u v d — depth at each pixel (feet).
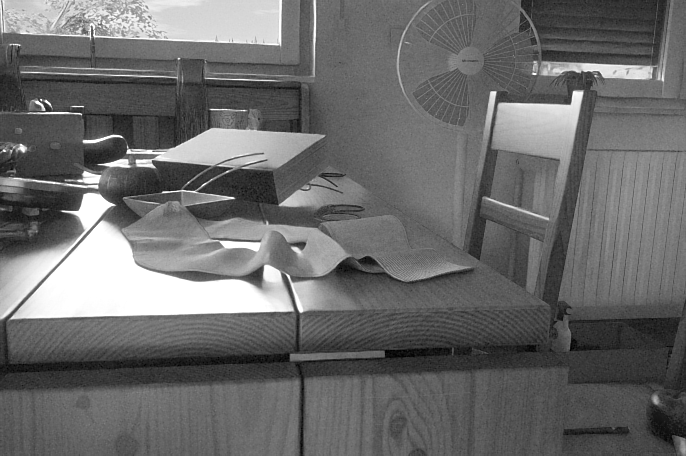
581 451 2.719
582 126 4.004
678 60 8.376
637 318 8.623
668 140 8.219
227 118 4.711
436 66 7.538
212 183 2.831
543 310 1.453
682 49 8.359
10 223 1.998
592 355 6.980
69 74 6.554
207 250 1.822
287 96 7.007
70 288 1.474
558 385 1.382
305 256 1.784
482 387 1.352
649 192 7.841
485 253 8.080
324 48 7.284
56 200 2.189
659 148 8.218
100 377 1.254
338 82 7.381
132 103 6.751
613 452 2.718
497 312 1.435
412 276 1.628
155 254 1.774
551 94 8.175
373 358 1.385
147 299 1.411
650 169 7.786
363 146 7.567
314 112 7.398
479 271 1.731
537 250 7.731
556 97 8.378
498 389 1.359
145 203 2.262
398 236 1.915
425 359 1.389
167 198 2.482
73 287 1.482
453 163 7.792
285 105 7.021
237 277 1.604
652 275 8.061
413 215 7.828
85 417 1.220
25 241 1.917
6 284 1.489
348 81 7.398
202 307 1.369
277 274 1.642
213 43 7.370
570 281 7.856
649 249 7.959
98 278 1.559
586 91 3.968
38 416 1.205
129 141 7.114
